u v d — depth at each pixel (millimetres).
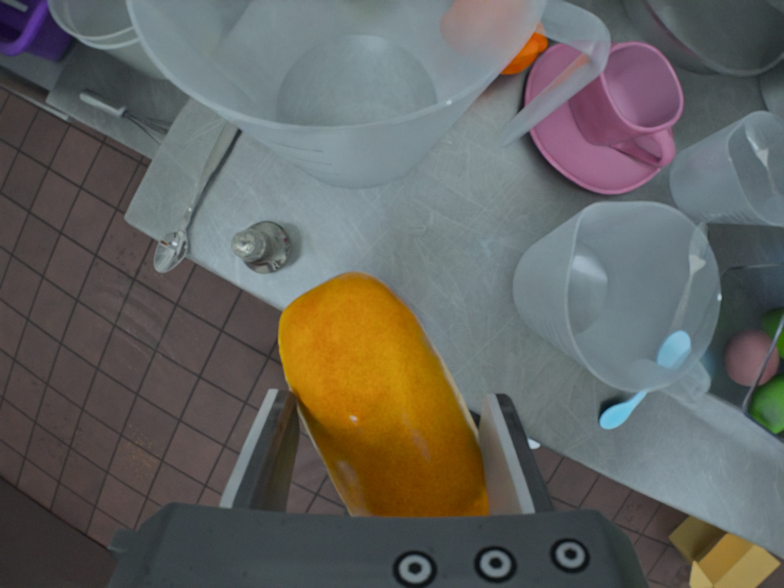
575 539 79
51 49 908
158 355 1283
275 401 141
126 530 90
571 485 1360
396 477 131
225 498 100
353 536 81
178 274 1272
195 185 386
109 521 1305
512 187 398
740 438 425
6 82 754
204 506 85
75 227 1249
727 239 410
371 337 144
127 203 1253
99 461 1293
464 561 77
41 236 1244
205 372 1292
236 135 385
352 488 137
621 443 417
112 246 1258
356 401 136
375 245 396
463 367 405
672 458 421
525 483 108
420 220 396
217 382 1295
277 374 1301
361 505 136
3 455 1277
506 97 393
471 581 73
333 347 145
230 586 70
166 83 836
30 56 963
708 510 428
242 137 386
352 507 141
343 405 137
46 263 1250
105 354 1275
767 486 431
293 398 146
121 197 1251
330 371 141
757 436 426
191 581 70
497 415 136
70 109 828
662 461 421
